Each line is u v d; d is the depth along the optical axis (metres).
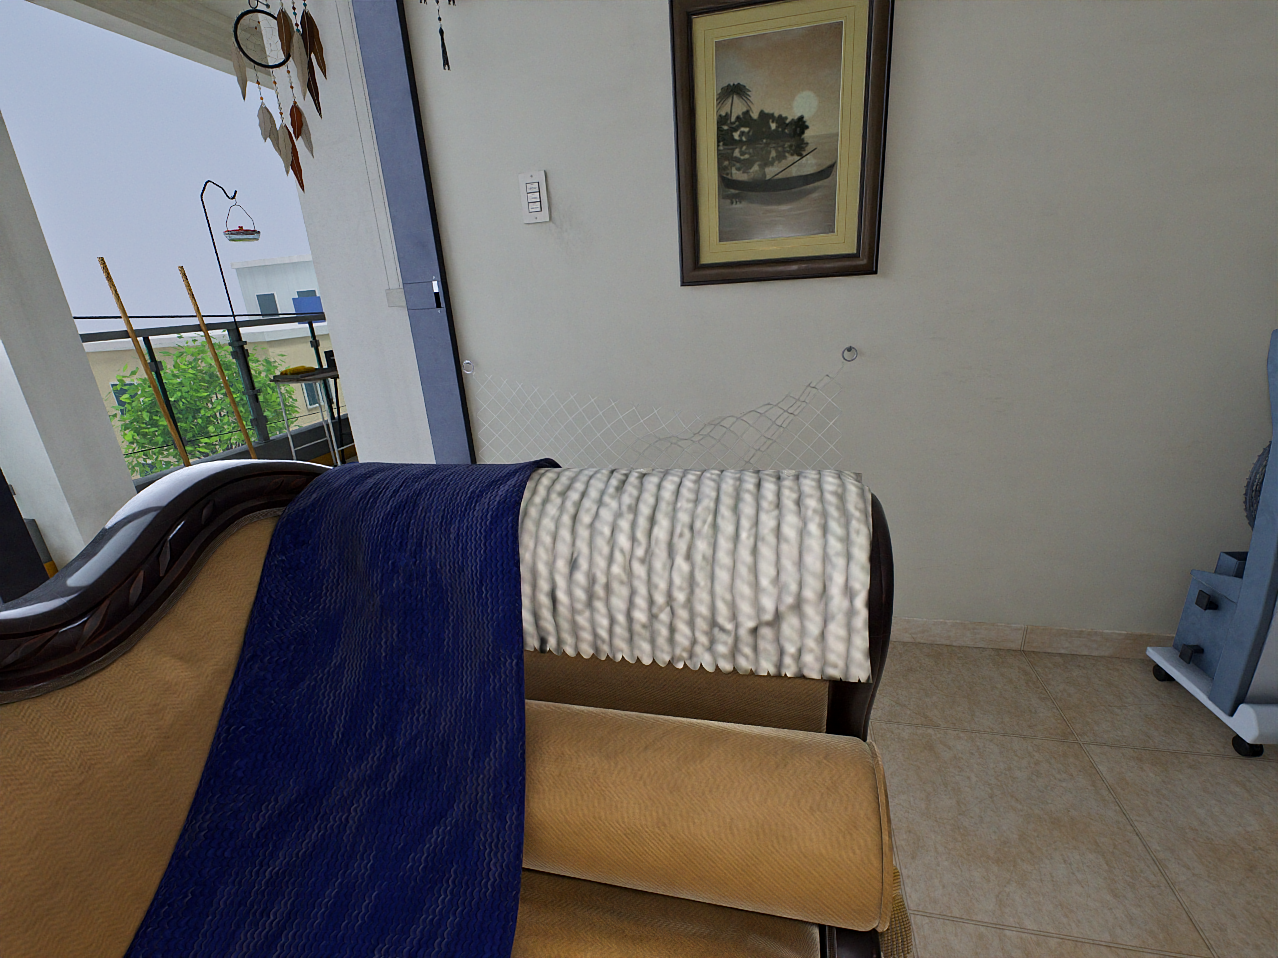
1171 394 1.204
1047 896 0.883
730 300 1.353
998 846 0.968
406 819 0.530
